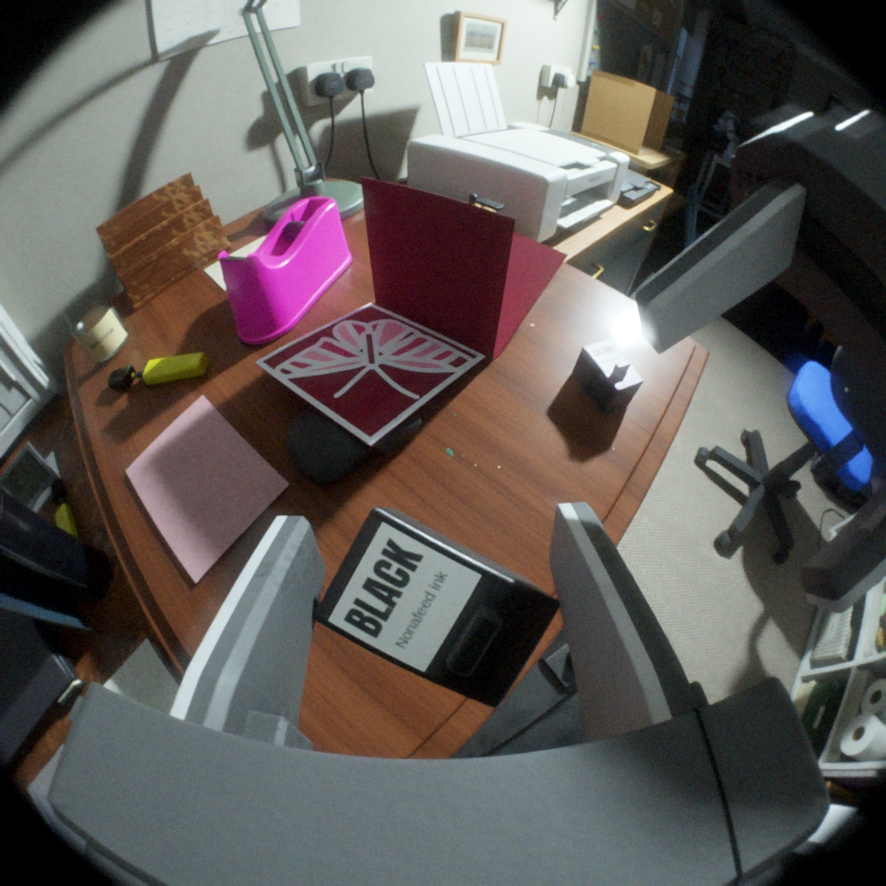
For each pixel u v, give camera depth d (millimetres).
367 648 81
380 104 578
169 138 341
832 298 62
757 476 1050
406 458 280
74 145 218
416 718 186
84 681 206
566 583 82
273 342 342
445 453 284
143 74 222
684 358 356
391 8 389
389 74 529
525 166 480
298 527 86
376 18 395
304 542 85
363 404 267
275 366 288
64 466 340
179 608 208
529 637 83
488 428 297
